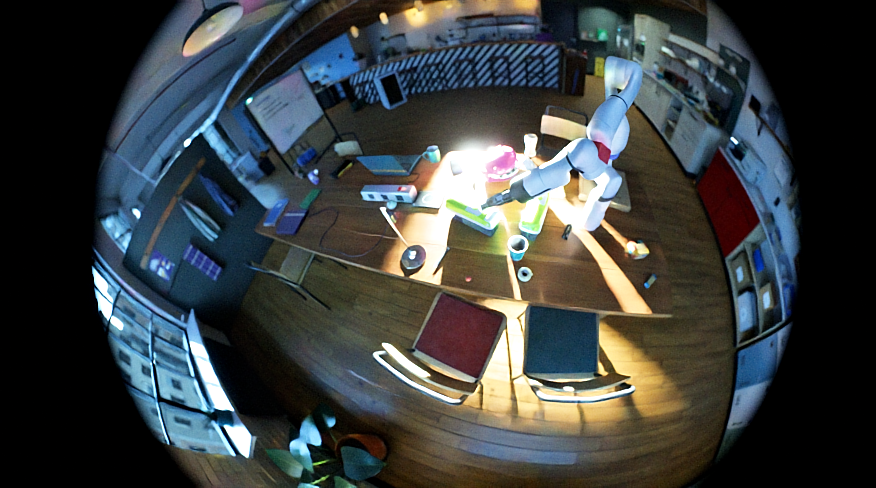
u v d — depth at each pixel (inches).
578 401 16.99
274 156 213.33
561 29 135.43
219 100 106.06
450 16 176.07
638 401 30.32
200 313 53.25
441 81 160.68
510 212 40.32
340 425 43.47
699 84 40.95
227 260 72.65
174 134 76.92
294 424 40.46
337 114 225.28
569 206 38.05
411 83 179.42
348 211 51.61
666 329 38.14
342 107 242.83
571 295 28.69
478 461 33.71
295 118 95.05
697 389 20.85
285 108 86.19
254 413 30.18
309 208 57.78
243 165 158.42
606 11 92.02
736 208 27.94
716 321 28.67
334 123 201.89
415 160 56.63
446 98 160.81
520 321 54.41
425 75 158.78
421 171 54.07
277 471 16.07
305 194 63.79
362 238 44.86
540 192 19.42
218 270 64.73
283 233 53.79
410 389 49.06
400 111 164.60
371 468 22.51
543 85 136.13
